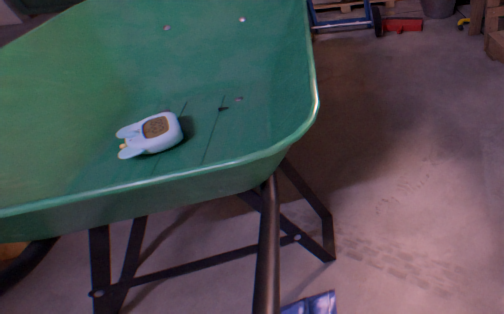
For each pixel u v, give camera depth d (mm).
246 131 768
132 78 875
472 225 906
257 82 936
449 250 847
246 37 994
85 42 846
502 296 756
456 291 765
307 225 905
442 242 865
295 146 1161
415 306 738
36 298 749
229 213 936
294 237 746
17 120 628
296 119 596
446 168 1078
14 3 2014
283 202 967
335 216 929
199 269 805
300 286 773
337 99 1397
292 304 722
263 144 732
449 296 756
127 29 937
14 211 361
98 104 772
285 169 891
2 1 1967
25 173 591
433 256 834
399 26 1914
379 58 1695
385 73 1572
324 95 1421
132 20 953
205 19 996
